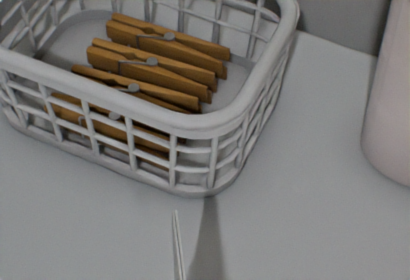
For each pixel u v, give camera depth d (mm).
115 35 499
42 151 471
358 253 433
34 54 499
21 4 472
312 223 444
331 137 478
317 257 432
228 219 445
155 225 442
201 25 531
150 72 476
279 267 428
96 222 443
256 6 471
